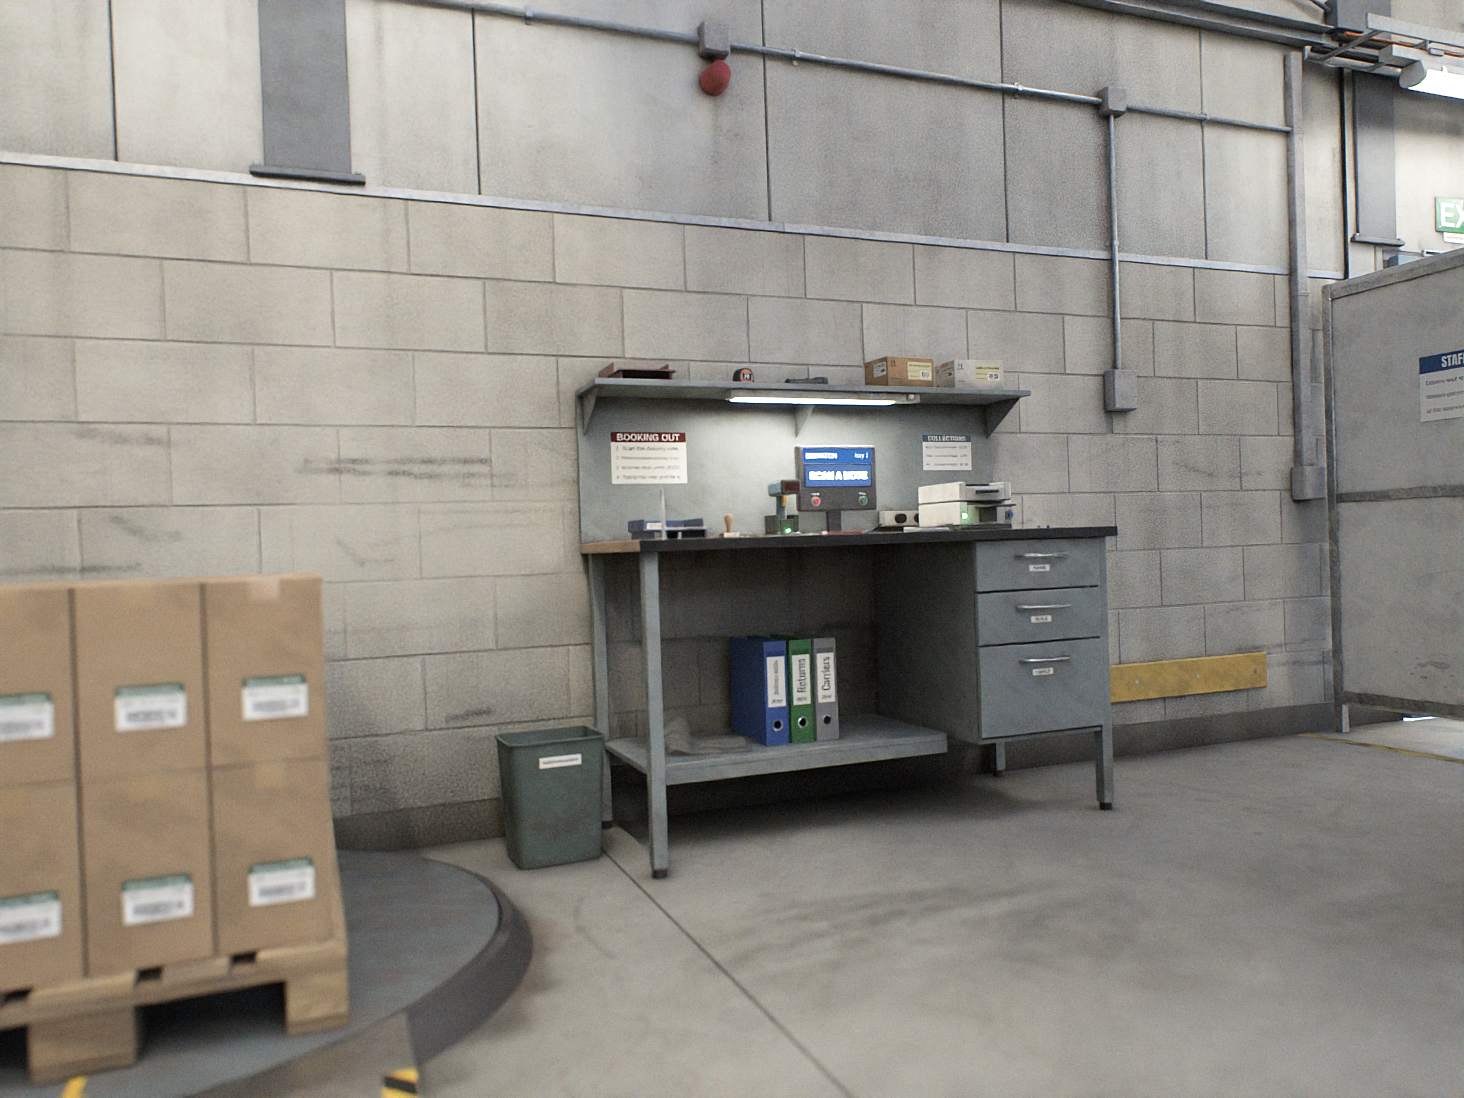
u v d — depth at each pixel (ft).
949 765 12.976
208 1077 5.515
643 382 10.648
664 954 7.616
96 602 5.715
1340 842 9.797
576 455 11.290
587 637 11.320
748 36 12.060
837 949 7.598
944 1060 5.920
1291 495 15.107
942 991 6.829
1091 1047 6.016
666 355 11.671
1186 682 14.286
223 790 5.944
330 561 10.380
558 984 7.150
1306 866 9.129
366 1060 5.644
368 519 10.511
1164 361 14.269
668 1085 5.747
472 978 6.767
